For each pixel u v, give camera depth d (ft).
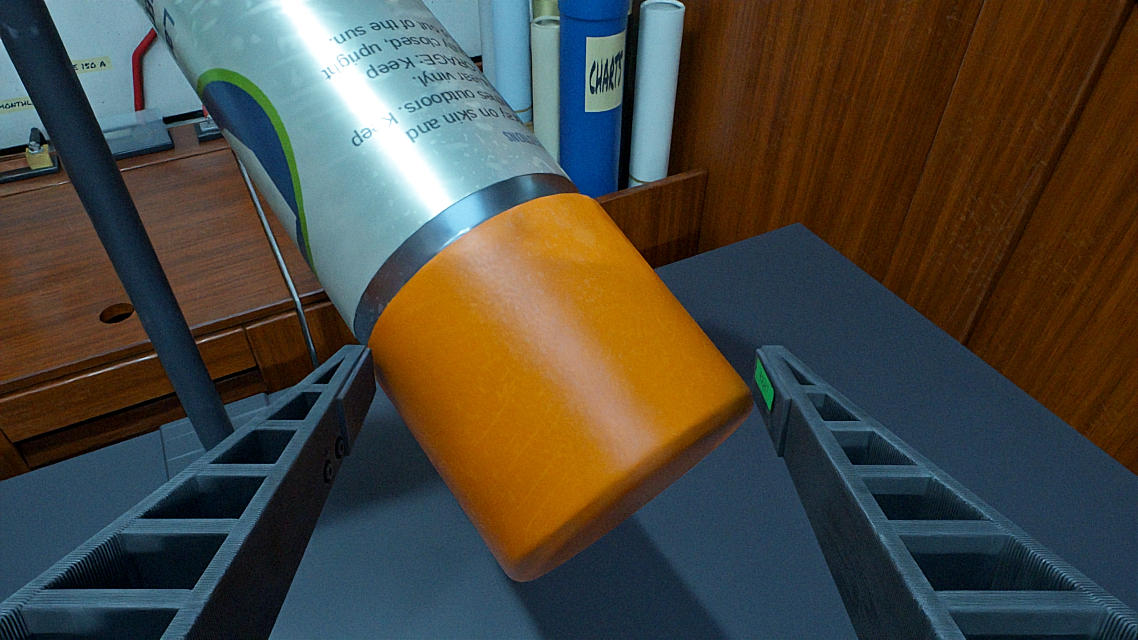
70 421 2.514
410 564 1.246
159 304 1.138
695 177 3.296
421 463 1.402
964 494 0.314
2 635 0.248
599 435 0.391
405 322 0.436
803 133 2.733
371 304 0.461
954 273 2.125
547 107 3.367
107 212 1.022
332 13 0.495
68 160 0.967
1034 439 1.449
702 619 1.176
